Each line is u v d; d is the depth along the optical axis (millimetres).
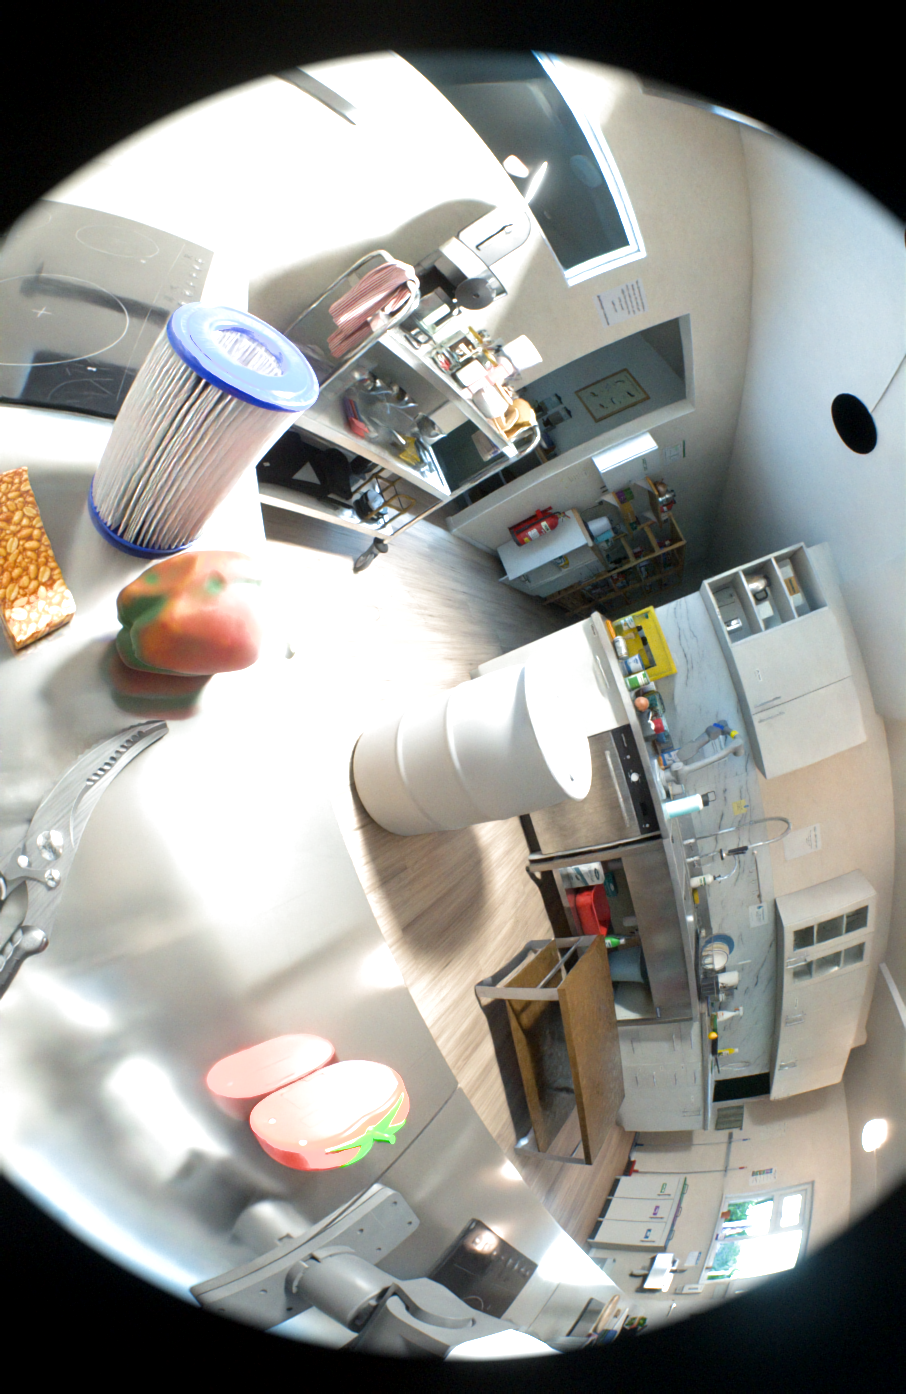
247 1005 164
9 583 106
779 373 1123
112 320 151
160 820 170
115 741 153
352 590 1729
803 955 1551
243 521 278
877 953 1416
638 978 2101
